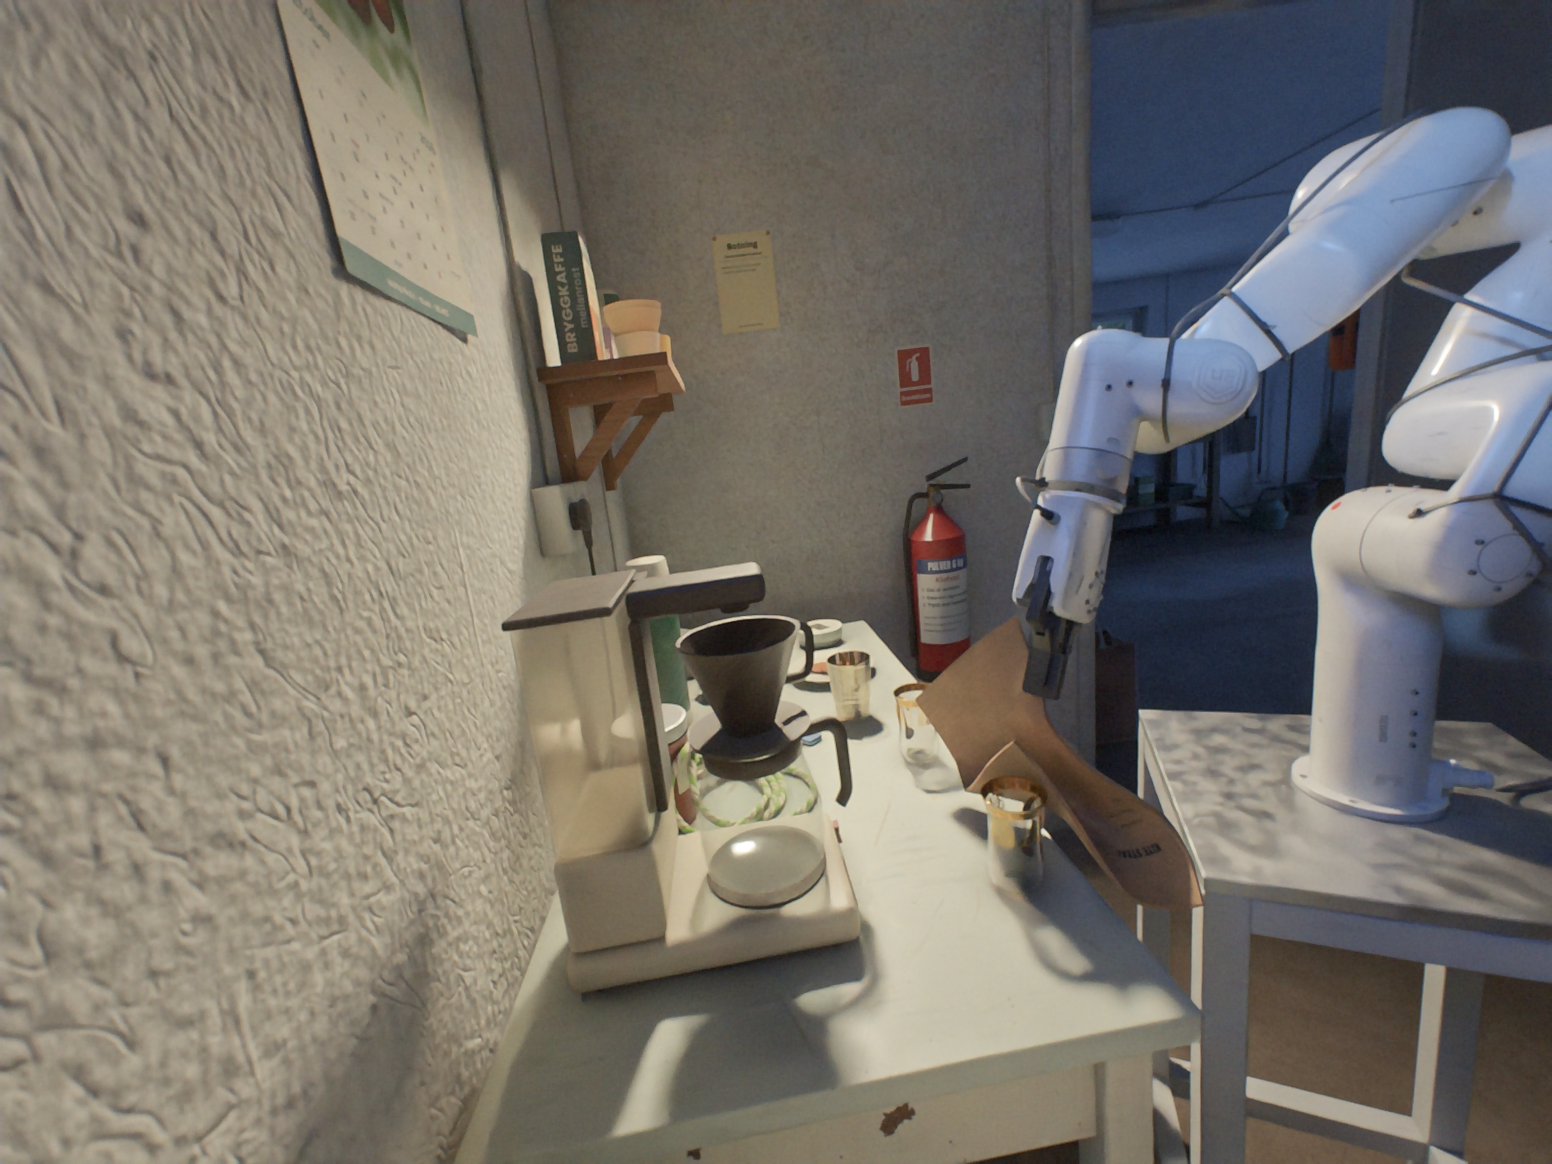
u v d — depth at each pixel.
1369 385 1.804
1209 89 2.314
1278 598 3.624
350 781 0.387
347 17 0.506
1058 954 0.525
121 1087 0.240
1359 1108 0.963
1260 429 6.043
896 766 0.859
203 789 0.287
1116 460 0.537
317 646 0.373
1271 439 6.144
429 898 0.459
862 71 1.475
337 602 0.396
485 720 0.596
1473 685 1.626
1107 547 0.595
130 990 0.247
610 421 0.988
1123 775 2.129
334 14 0.487
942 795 0.776
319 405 0.404
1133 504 5.787
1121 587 4.261
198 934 0.277
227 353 0.334
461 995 0.488
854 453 1.636
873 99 1.488
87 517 0.252
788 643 0.550
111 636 0.255
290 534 0.362
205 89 0.346
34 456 0.237
